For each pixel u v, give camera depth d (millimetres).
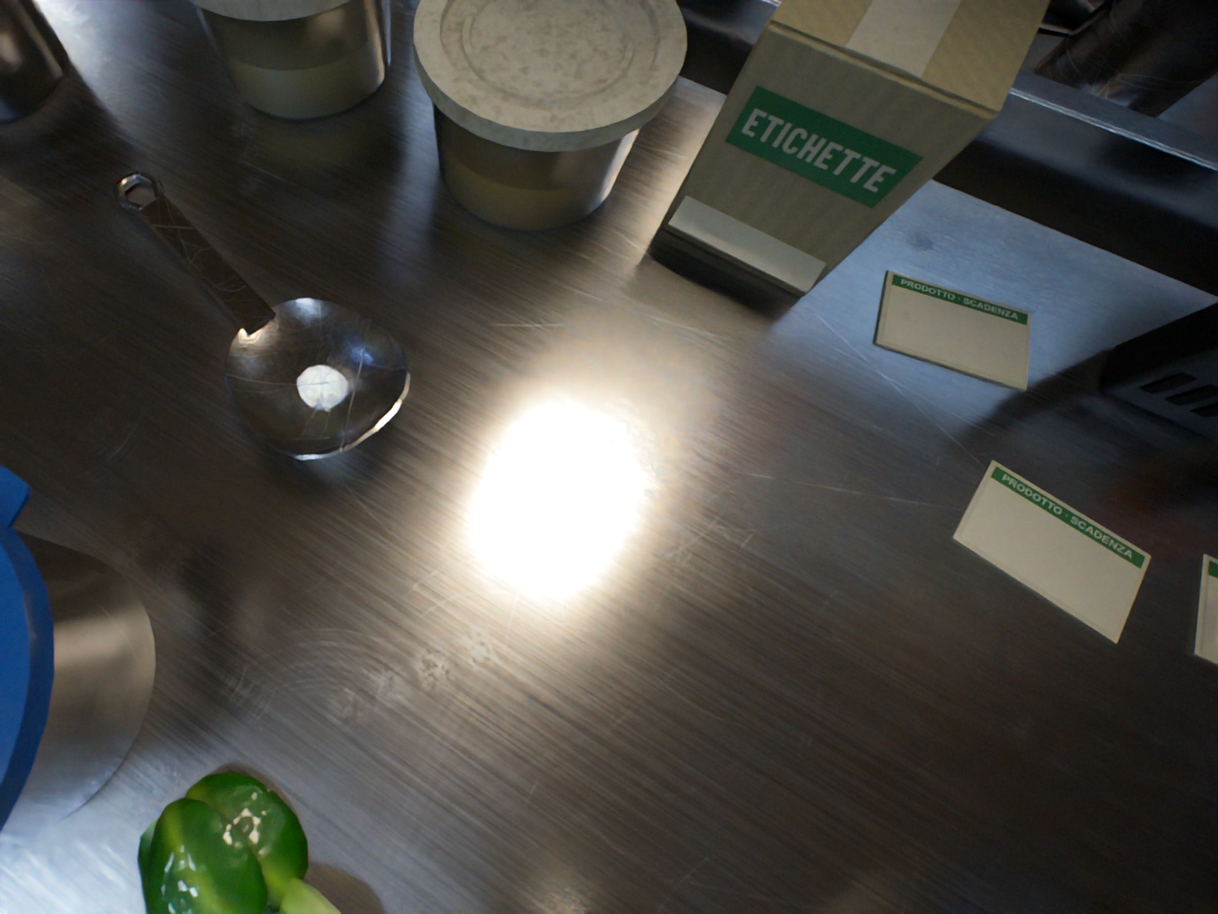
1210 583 199
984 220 253
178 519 212
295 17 221
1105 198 251
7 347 236
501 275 246
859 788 181
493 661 194
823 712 188
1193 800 179
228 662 195
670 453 218
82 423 225
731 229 226
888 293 240
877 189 187
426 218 256
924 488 213
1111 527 208
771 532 208
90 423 224
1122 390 219
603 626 198
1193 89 283
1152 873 173
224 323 239
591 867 175
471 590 202
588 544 207
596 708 189
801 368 230
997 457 217
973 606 199
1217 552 204
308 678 193
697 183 223
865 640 196
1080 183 251
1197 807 179
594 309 240
